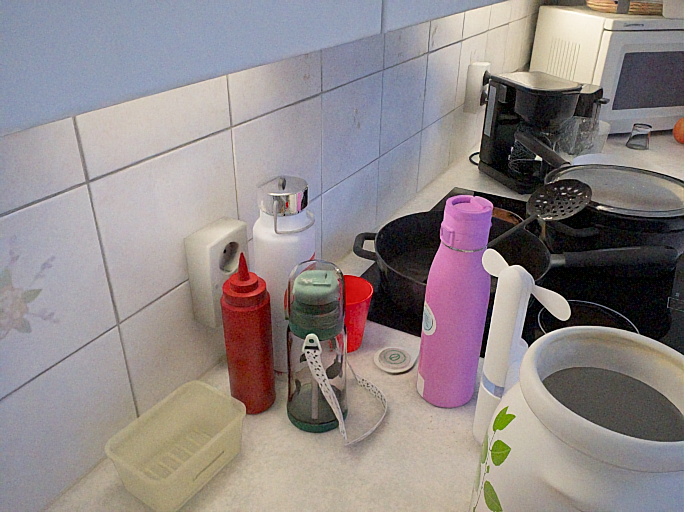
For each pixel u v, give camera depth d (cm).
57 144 48.5
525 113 124.5
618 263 88.1
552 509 39.5
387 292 90.7
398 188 119.6
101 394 60.3
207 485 60.4
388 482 61.1
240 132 69.6
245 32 16.6
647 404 49.3
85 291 55.0
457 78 134.8
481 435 63.4
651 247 87.8
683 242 95.5
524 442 42.0
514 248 100.0
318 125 85.1
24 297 49.3
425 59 114.8
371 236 96.6
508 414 44.9
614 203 101.2
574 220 97.6
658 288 95.6
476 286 62.7
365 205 107.2
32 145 46.5
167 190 61.3
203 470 58.4
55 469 57.3
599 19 156.2
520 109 125.4
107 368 60.1
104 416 61.5
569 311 51.1
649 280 97.9
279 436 66.5
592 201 95.4
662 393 45.4
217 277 66.9
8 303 48.1
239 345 64.2
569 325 85.9
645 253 86.9
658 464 35.9
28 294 49.6
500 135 136.1
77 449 59.2
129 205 57.2
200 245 64.4
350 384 74.5
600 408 52.9
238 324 62.7
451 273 62.5
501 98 130.1
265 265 66.6
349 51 87.6
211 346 75.5
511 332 55.6
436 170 138.3
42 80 11.6
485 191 132.8
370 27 23.0
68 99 12.2
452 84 132.8
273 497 59.2
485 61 151.2
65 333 54.2
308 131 83.1
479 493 47.3
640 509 37.3
